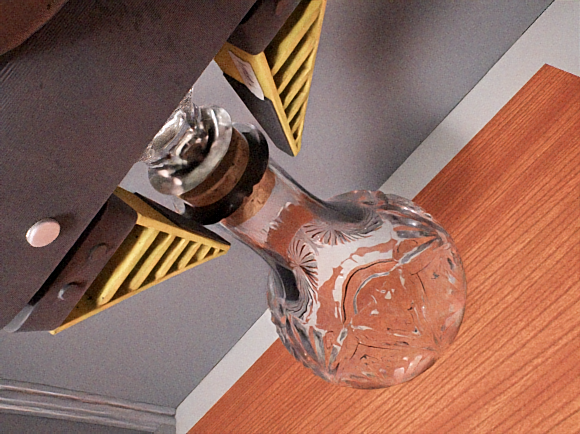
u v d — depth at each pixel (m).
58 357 0.822
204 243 0.155
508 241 0.551
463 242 0.600
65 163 0.072
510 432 0.461
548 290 0.490
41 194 0.071
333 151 0.712
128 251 0.117
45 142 0.067
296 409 0.712
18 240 0.073
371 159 0.740
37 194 0.071
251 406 0.803
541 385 0.457
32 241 0.074
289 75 0.133
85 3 0.059
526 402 0.461
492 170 0.613
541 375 0.461
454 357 0.542
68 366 0.843
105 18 0.063
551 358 0.460
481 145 0.645
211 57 0.087
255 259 0.806
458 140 0.685
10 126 0.060
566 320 0.464
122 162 0.083
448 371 0.541
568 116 0.558
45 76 0.061
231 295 0.844
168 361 0.908
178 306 0.825
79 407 0.865
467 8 0.629
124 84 0.073
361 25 0.604
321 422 0.661
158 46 0.074
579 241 0.486
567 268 0.484
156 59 0.076
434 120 0.727
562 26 0.624
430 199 0.677
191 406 0.961
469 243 0.592
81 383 0.879
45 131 0.065
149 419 0.944
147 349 0.871
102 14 0.062
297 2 0.110
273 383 0.782
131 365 0.886
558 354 0.456
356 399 0.629
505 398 0.478
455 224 0.622
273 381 0.784
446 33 0.643
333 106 0.665
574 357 0.445
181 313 0.838
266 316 0.884
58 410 0.849
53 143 0.068
